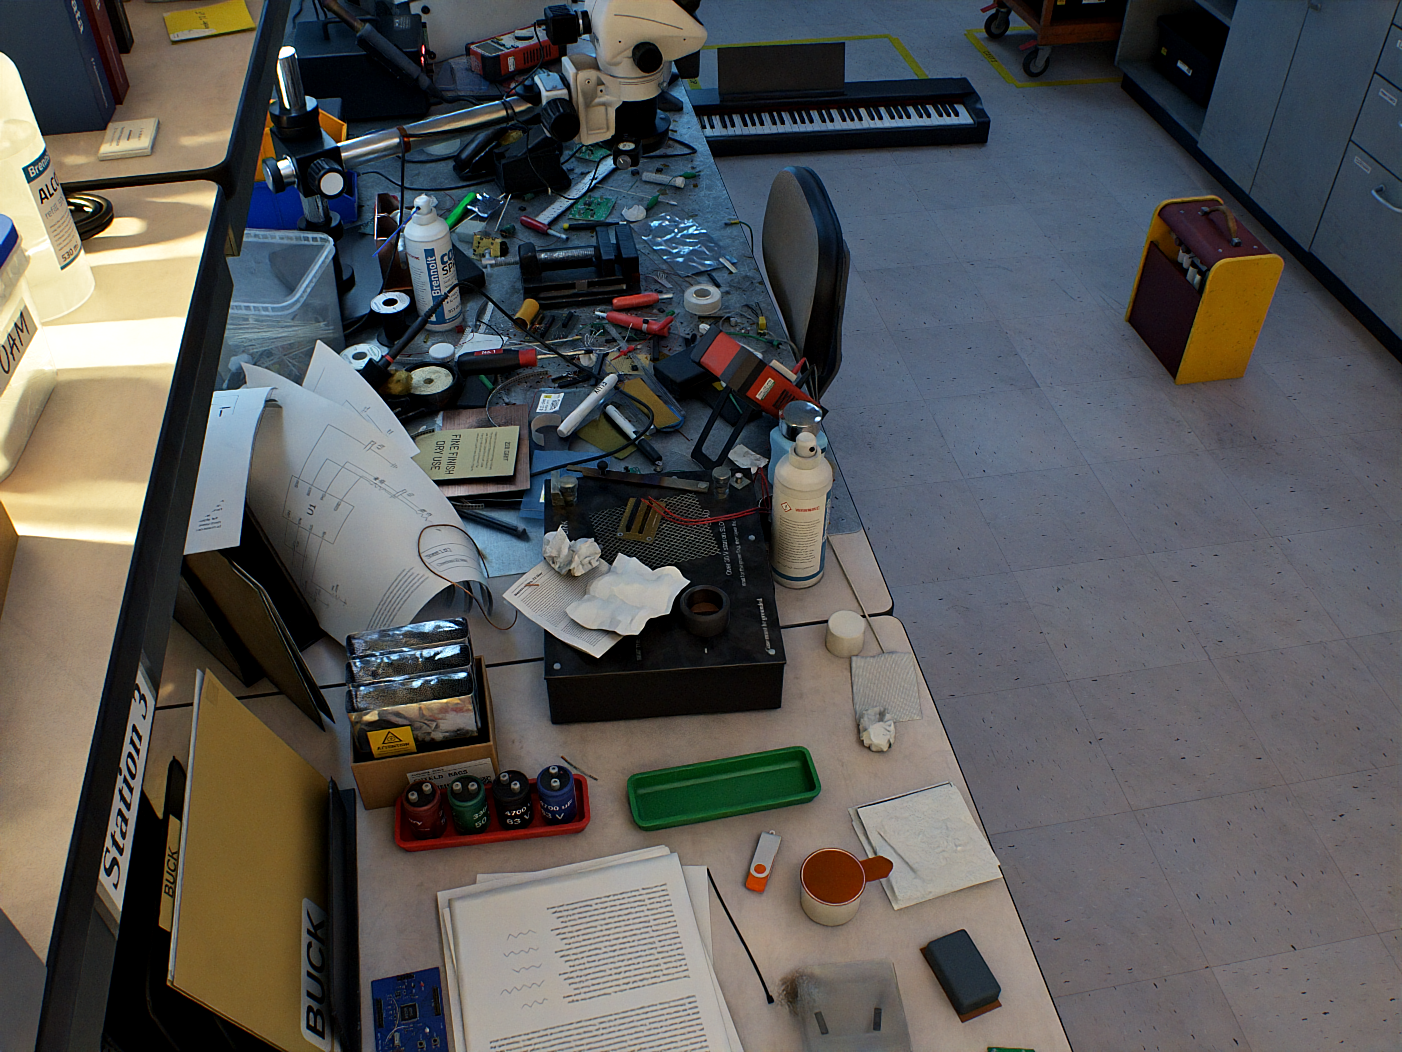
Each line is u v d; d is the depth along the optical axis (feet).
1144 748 7.383
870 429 9.631
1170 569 8.499
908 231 11.877
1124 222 12.032
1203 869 6.772
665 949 3.558
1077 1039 6.071
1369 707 7.600
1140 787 7.177
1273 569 8.498
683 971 3.511
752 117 13.130
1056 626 8.112
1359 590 8.347
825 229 5.780
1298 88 10.821
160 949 3.142
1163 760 7.317
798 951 3.578
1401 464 9.333
